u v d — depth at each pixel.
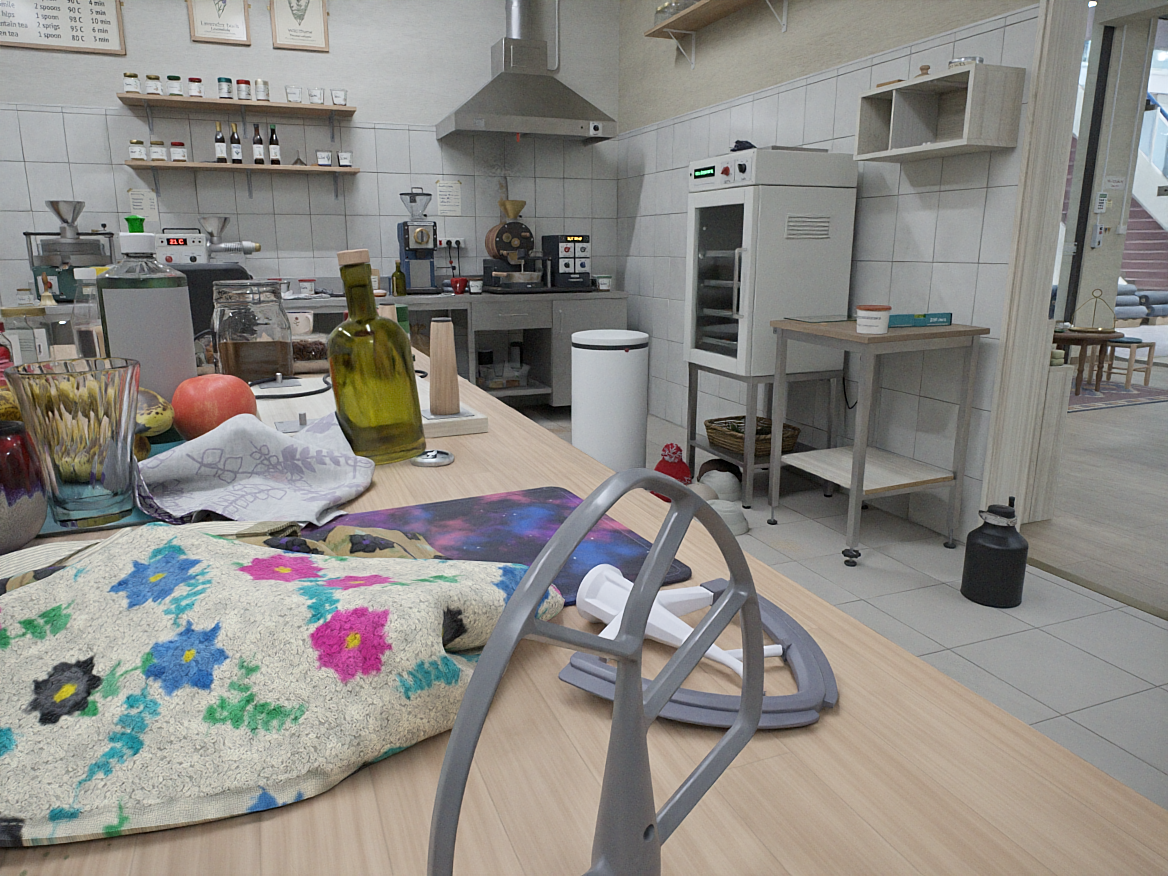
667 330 4.879
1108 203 7.062
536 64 4.729
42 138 4.153
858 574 2.634
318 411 0.943
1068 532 3.015
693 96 4.377
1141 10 6.221
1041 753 0.332
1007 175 2.614
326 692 0.319
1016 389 2.701
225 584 0.357
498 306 4.626
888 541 2.928
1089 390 5.965
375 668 0.323
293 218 4.674
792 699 0.354
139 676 0.322
